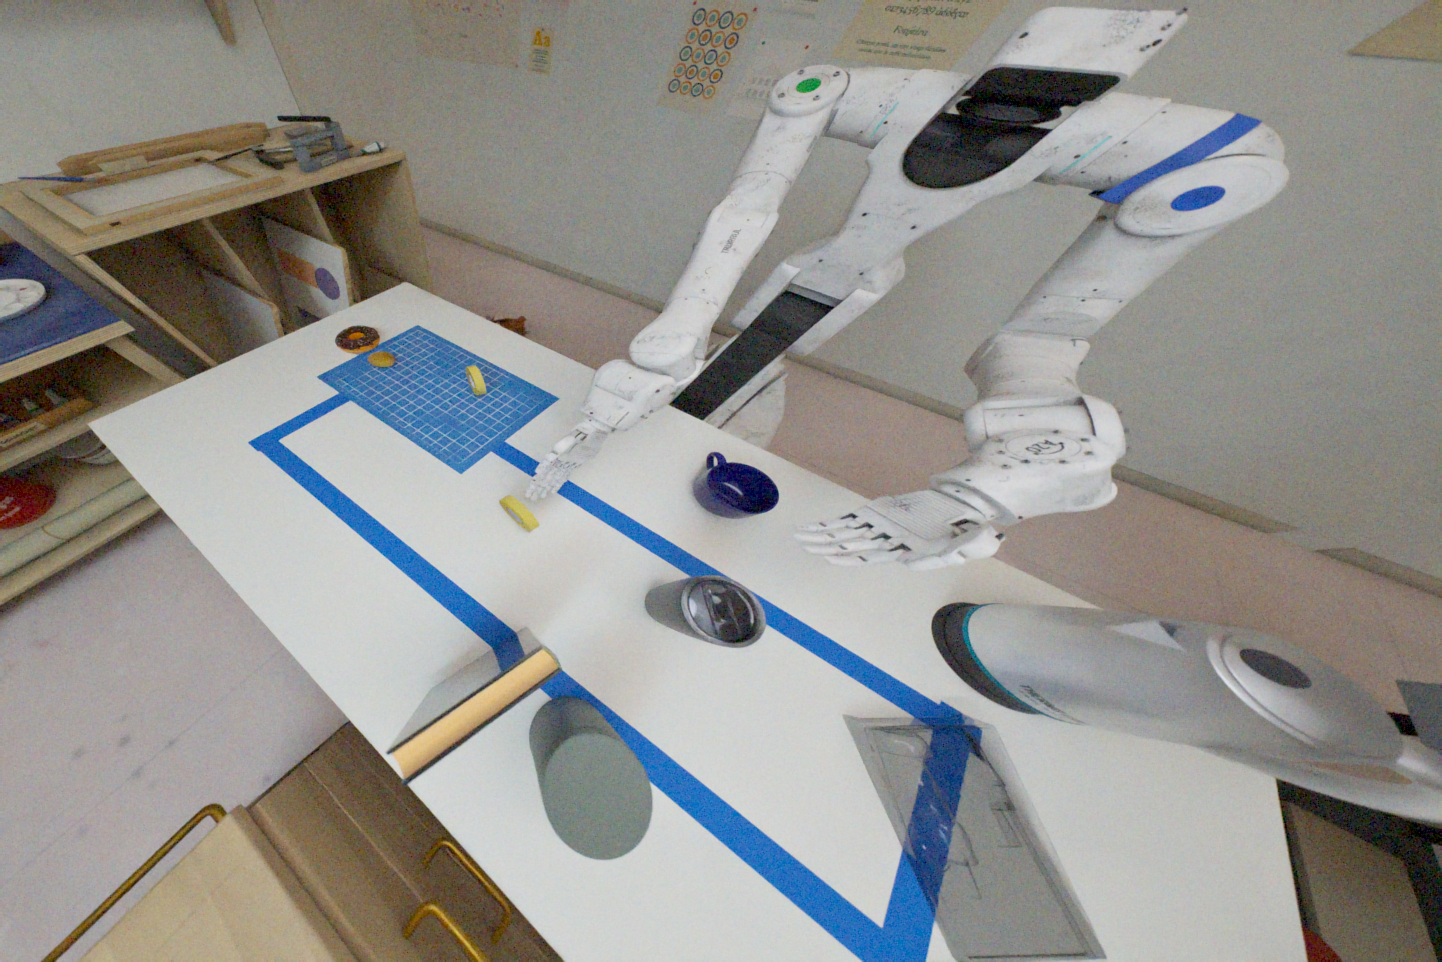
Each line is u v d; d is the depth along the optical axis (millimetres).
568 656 524
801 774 453
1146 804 442
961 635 517
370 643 530
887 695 502
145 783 900
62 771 910
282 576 584
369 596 568
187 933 320
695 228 1645
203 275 1180
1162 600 1192
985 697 503
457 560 604
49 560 1039
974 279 1262
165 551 1239
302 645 528
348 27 1846
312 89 2291
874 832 424
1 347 661
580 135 1620
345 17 1815
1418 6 663
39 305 737
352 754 557
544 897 392
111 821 860
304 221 1094
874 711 492
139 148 882
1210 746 358
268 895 334
